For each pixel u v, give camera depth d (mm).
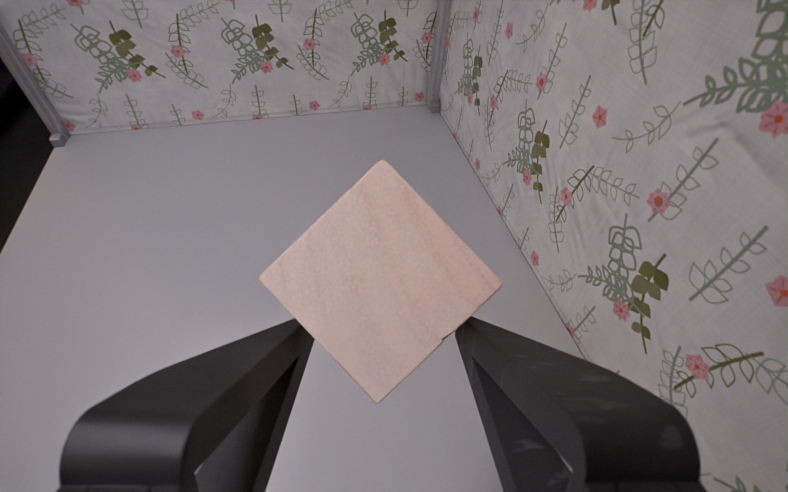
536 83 535
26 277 567
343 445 441
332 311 117
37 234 619
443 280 116
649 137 376
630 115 393
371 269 116
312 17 739
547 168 540
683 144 344
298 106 857
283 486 413
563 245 531
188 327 527
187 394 77
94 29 675
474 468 432
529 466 100
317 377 490
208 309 546
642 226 399
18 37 658
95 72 721
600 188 448
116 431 66
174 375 85
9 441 429
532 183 581
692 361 367
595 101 436
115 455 65
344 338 116
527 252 624
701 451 372
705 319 348
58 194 679
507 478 101
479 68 687
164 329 523
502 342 109
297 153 782
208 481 96
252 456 101
